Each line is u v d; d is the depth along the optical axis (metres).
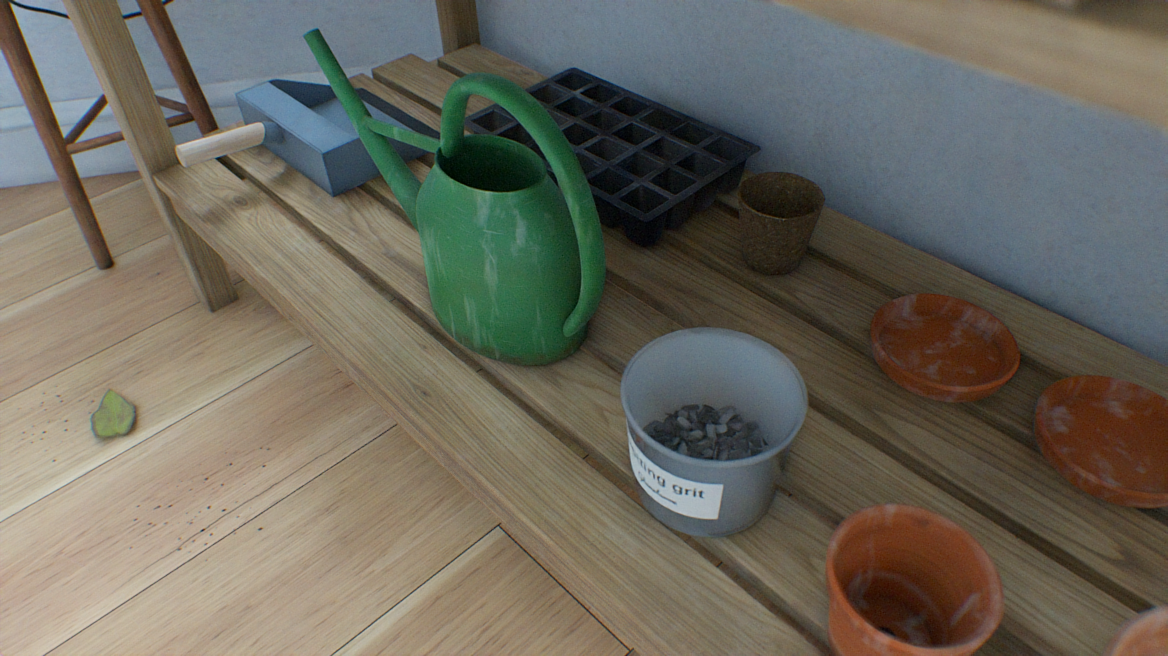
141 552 0.884
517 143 0.708
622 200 0.856
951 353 0.732
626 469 0.658
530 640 0.797
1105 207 0.737
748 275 0.829
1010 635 0.552
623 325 0.781
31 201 1.395
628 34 1.069
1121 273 0.755
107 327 1.152
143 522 0.912
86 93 1.368
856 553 0.528
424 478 0.943
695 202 0.904
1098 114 0.703
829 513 0.632
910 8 0.210
